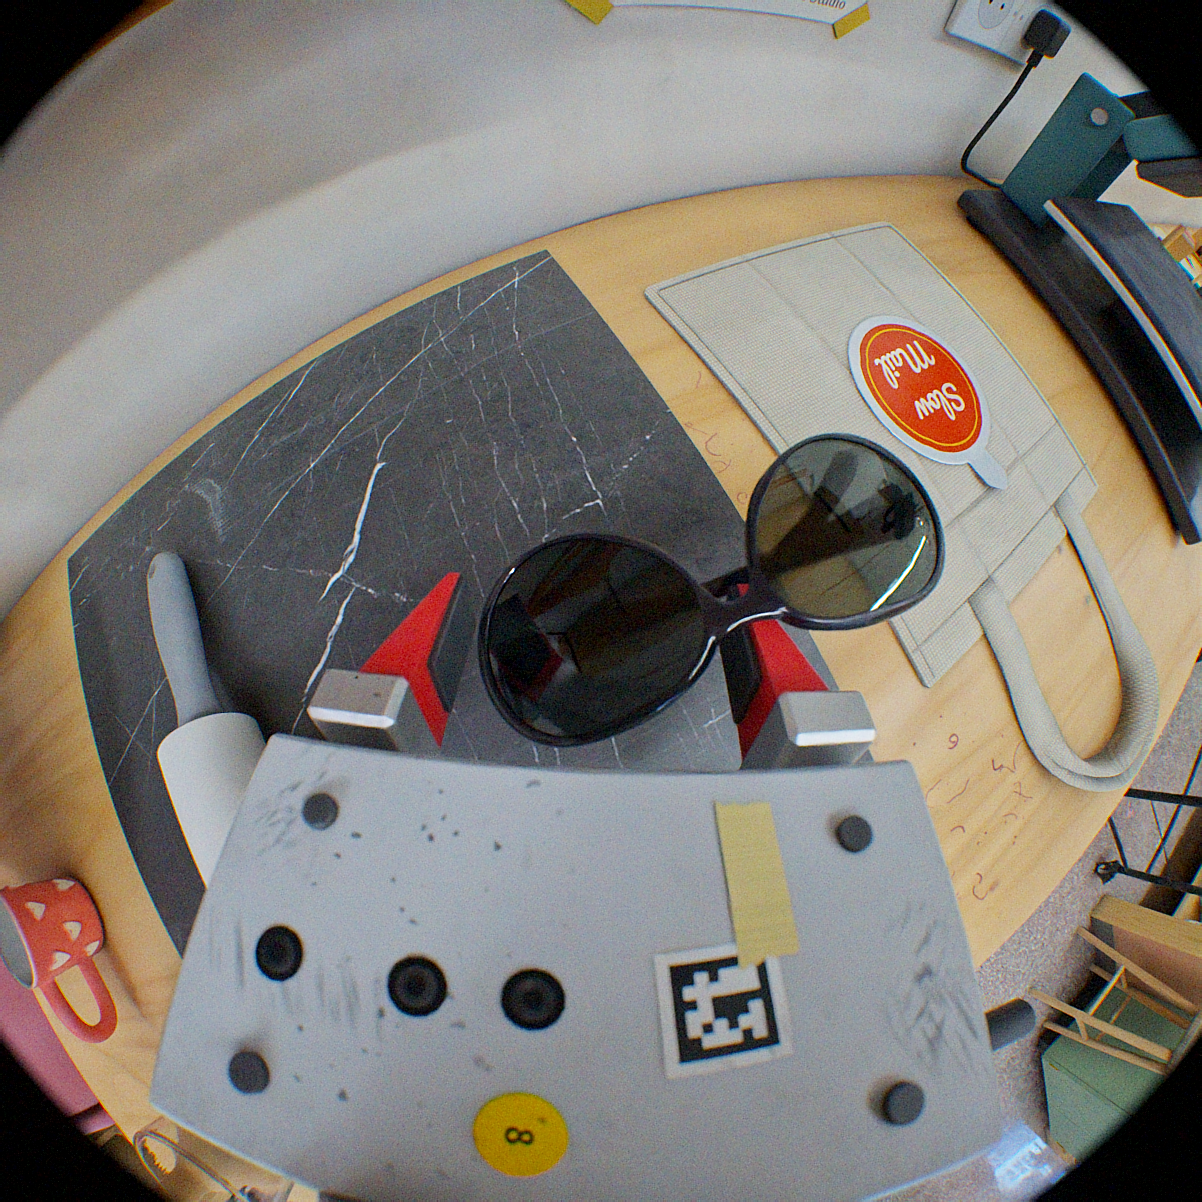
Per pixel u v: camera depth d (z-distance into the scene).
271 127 0.109
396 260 0.217
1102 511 0.221
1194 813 0.910
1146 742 0.167
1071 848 0.178
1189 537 0.202
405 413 0.220
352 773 0.065
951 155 0.267
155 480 0.214
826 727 0.076
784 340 0.231
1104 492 0.224
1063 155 0.173
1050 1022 0.767
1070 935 0.863
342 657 0.196
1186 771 0.952
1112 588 0.206
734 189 0.265
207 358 0.195
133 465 0.214
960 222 0.275
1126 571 0.212
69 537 0.211
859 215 0.265
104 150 0.067
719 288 0.238
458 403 0.221
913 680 0.199
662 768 0.189
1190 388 0.155
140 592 0.201
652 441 0.217
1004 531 0.212
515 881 0.055
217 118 0.090
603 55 0.141
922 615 0.202
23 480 0.150
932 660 0.198
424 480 0.213
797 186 0.269
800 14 0.126
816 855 0.057
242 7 0.054
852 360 0.228
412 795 0.063
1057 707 0.195
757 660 0.098
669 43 0.141
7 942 0.097
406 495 0.211
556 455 0.215
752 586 0.104
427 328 0.231
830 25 0.134
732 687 0.110
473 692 0.195
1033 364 0.243
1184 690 1.021
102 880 0.167
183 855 0.173
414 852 0.057
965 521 0.212
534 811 0.063
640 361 0.229
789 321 0.234
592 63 0.145
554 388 0.222
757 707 0.096
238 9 0.053
